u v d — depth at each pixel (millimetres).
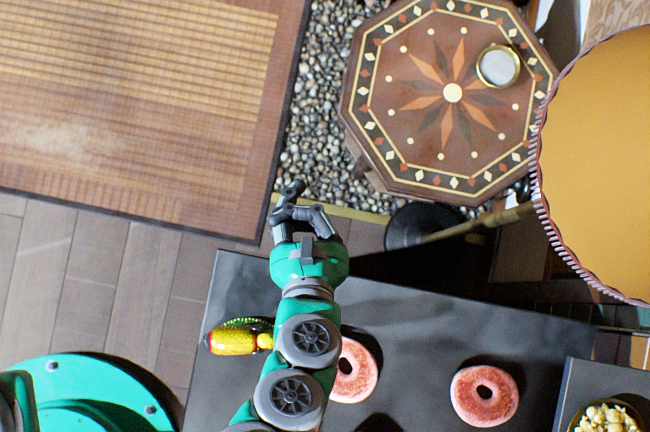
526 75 1712
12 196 2190
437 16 1710
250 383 1304
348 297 1321
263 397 952
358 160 2070
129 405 2125
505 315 1333
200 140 2223
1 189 2185
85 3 2230
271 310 1313
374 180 2076
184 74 2232
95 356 2174
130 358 2179
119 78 2222
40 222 2190
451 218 2229
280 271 1099
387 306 1324
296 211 1150
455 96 1700
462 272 2242
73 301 2181
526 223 1946
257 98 2238
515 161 1698
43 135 2200
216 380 1301
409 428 1313
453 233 1842
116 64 2224
